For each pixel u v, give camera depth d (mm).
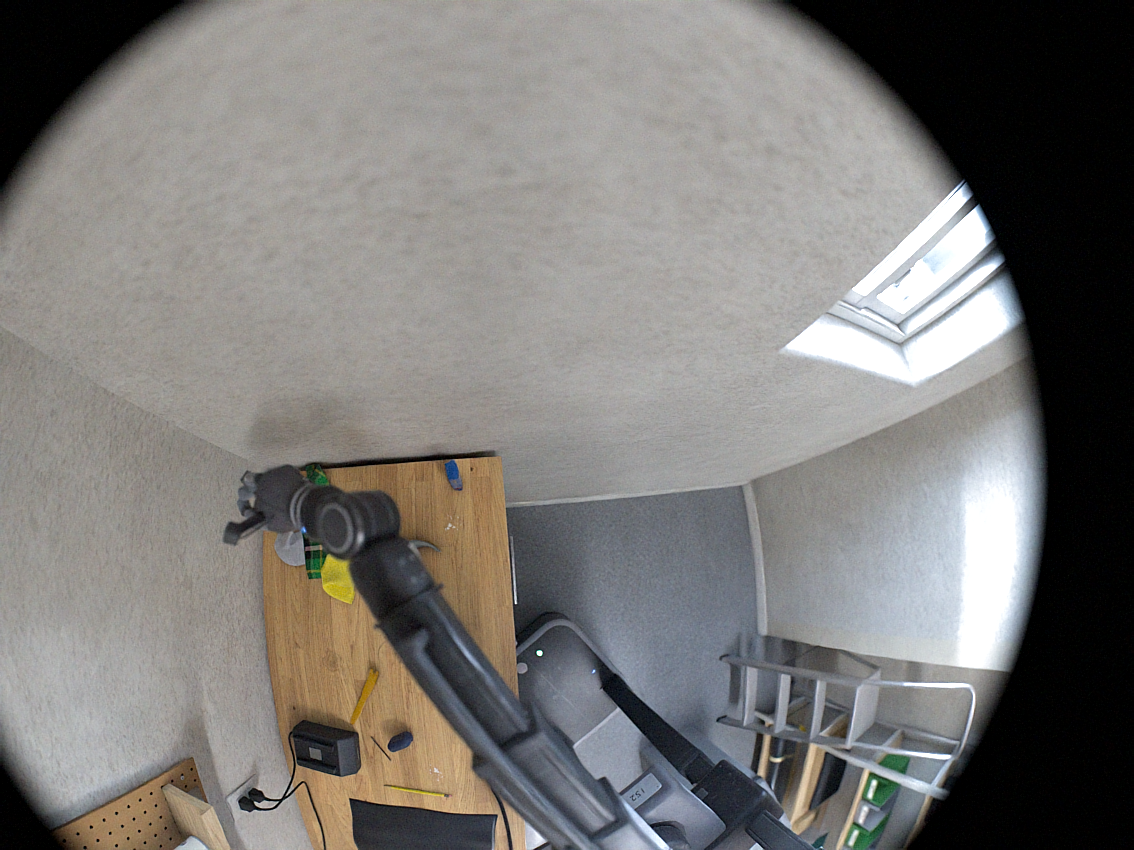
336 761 491
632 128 115
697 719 1267
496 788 217
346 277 233
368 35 58
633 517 1570
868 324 354
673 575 1488
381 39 62
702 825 281
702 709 1282
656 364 399
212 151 92
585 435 677
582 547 1538
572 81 91
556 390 473
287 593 642
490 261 236
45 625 136
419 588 280
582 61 78
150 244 131
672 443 764
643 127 113
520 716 254
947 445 369
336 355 342
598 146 132
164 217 117
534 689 1148
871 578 697
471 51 75
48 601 151
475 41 69
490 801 514
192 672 380
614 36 59
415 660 219
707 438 734
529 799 185
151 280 162
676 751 583
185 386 330
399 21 54
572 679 1154
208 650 438
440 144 133
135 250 128
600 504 1590
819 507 1027
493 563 660
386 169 145
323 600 639
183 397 354
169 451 415
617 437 699
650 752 1181
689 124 102
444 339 339
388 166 143
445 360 380
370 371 385
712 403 523
